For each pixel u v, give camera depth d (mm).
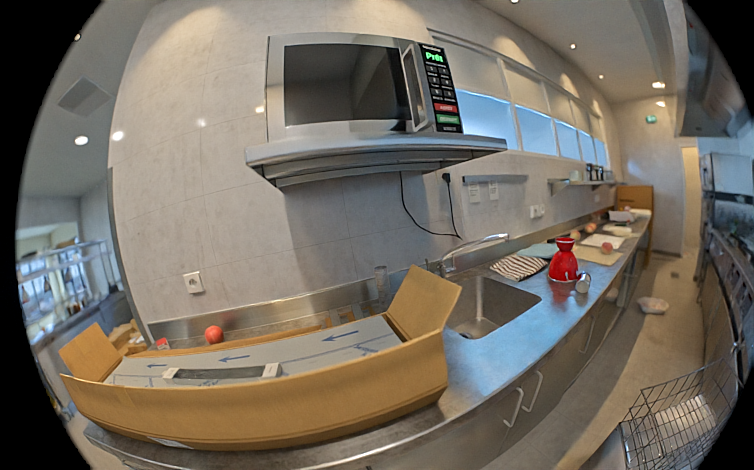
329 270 904
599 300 590
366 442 301
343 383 273
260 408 226
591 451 464
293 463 239
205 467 163
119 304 1428
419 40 908
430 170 931
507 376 408
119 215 470
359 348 476
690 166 1463
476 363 479
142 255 552
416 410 371
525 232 1359
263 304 792
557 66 1474
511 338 539
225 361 413
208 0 396
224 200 704
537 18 1032
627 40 715
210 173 663
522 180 1279
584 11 687
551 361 569
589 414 693
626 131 2272
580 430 628
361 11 762
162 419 148
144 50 315
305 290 874
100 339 220
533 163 1333
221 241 717
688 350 486
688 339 559
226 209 712
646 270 1863
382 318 608
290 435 237
